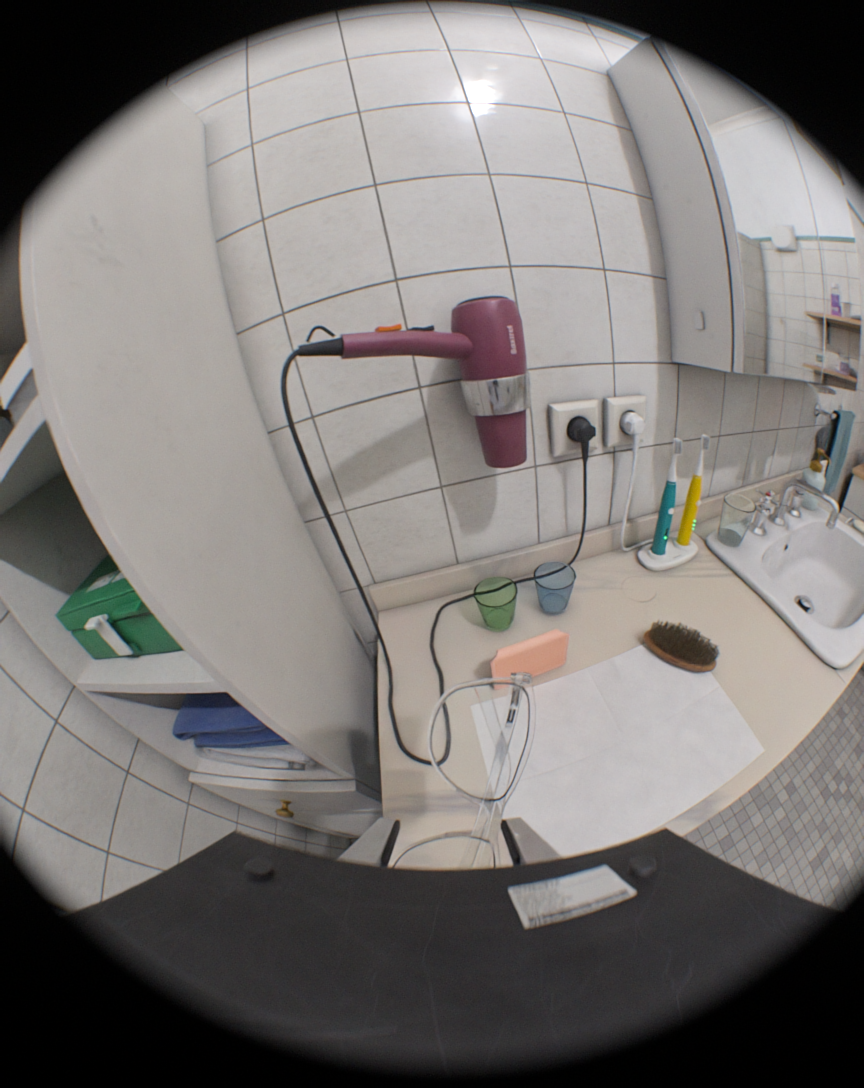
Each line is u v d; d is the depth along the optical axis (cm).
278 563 35.6
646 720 30.4
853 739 39.5
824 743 48.9
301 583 40.8
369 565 53.0
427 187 23.6
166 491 18.2
